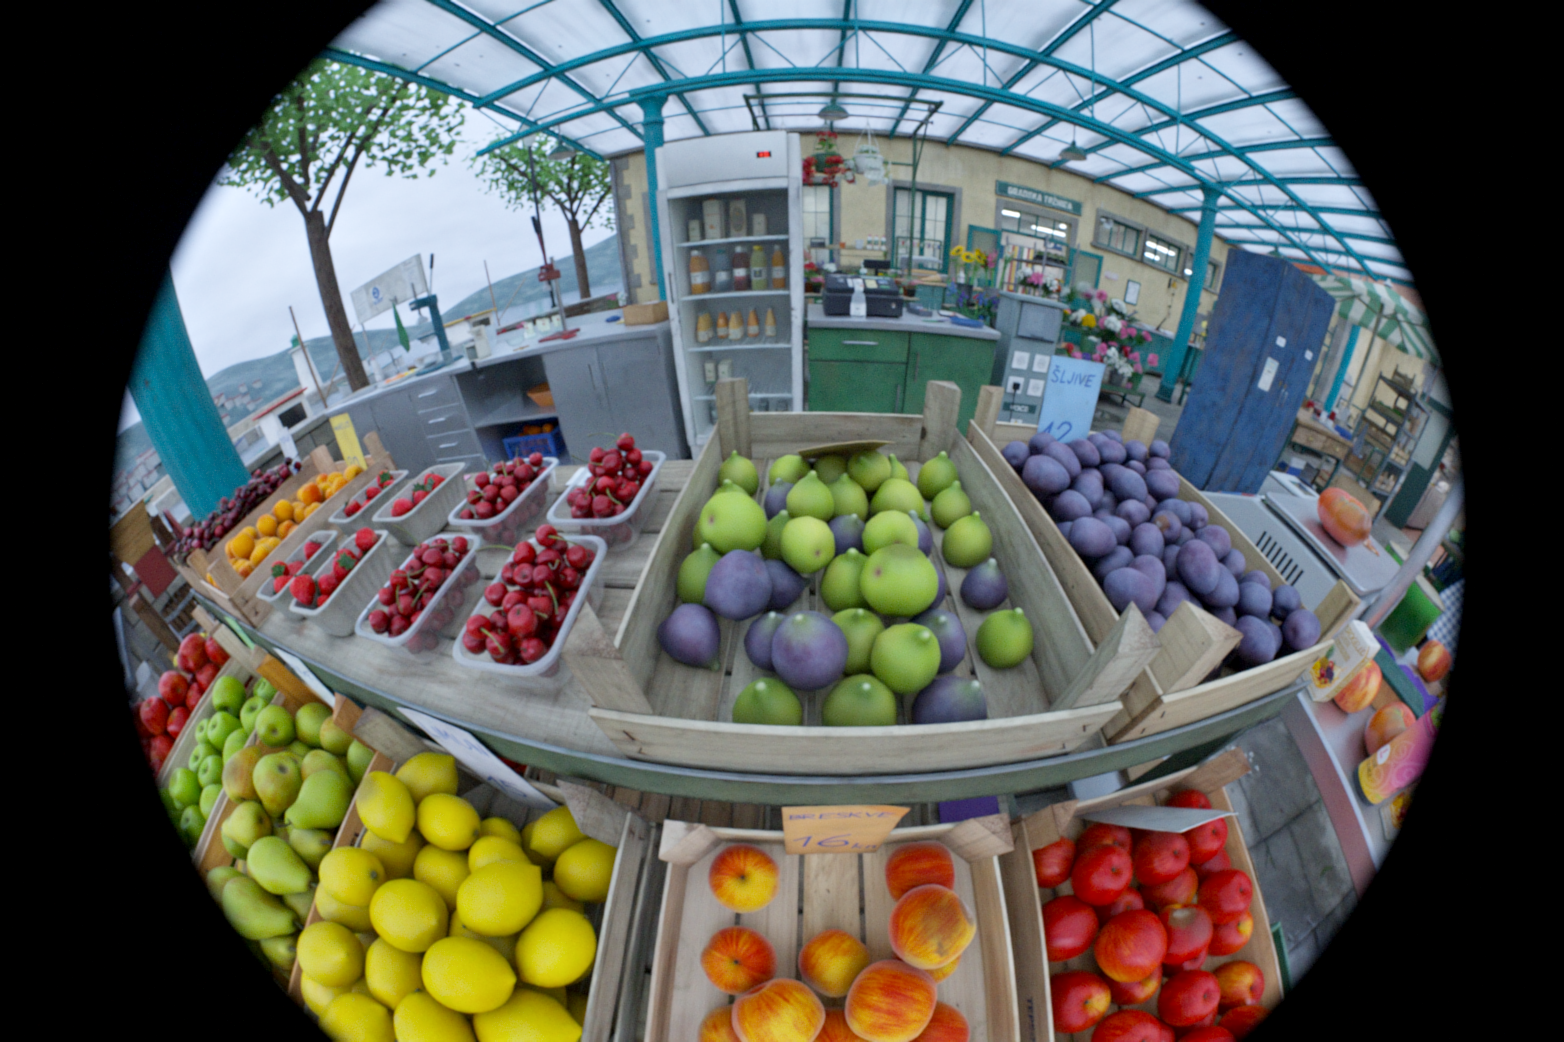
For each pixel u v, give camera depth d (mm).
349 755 257
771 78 2331
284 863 113
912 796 222
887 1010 152
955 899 211
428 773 241
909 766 202
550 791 277
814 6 1722
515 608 228
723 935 232
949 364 1629
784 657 220
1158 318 6057
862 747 182
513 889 170
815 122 4544
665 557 301
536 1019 110
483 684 260
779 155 1135
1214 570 198
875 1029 144
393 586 250
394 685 246
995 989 183
